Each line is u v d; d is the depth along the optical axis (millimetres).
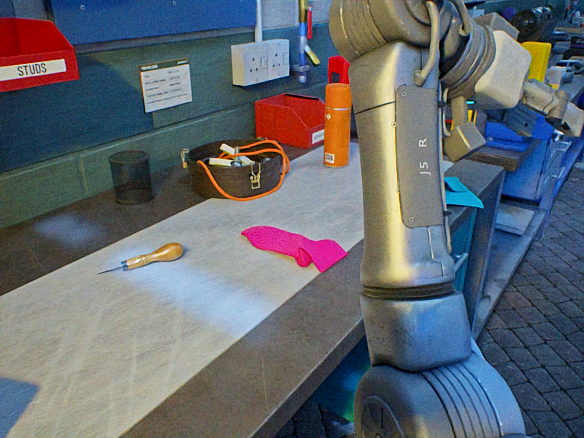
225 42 1313
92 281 778
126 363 612
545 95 431
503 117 500
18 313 704
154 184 1153
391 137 350
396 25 339
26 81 730
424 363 337
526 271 2491
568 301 2260
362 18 355
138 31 1053
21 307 717
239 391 574
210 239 904
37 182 985
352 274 802
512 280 2417
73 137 1024
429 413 312
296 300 737
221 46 1305
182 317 696
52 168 1004
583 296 2296
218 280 781
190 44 1218
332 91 1167
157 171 1233
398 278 345
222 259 840
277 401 561
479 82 395
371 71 355
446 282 357
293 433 1607
